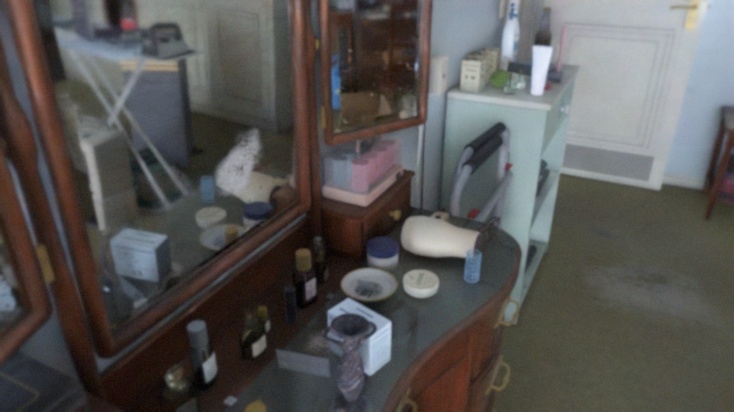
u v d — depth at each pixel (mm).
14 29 546
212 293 964
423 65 1202
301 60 1001
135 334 782
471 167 1449
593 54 3144
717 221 2944
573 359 2008
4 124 562
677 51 2955
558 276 2486
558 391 1870
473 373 1156
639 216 2999
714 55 3012
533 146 1864
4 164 553
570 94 2247
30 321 608
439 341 972
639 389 1876
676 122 3093
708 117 3143
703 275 2488
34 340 705
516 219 2001
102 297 715
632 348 2059
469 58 1940
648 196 3221
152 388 876
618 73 3123
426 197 2002
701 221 2945
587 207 3098
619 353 2035
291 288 994
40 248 611
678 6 2822
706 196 3218
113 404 808
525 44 3339
